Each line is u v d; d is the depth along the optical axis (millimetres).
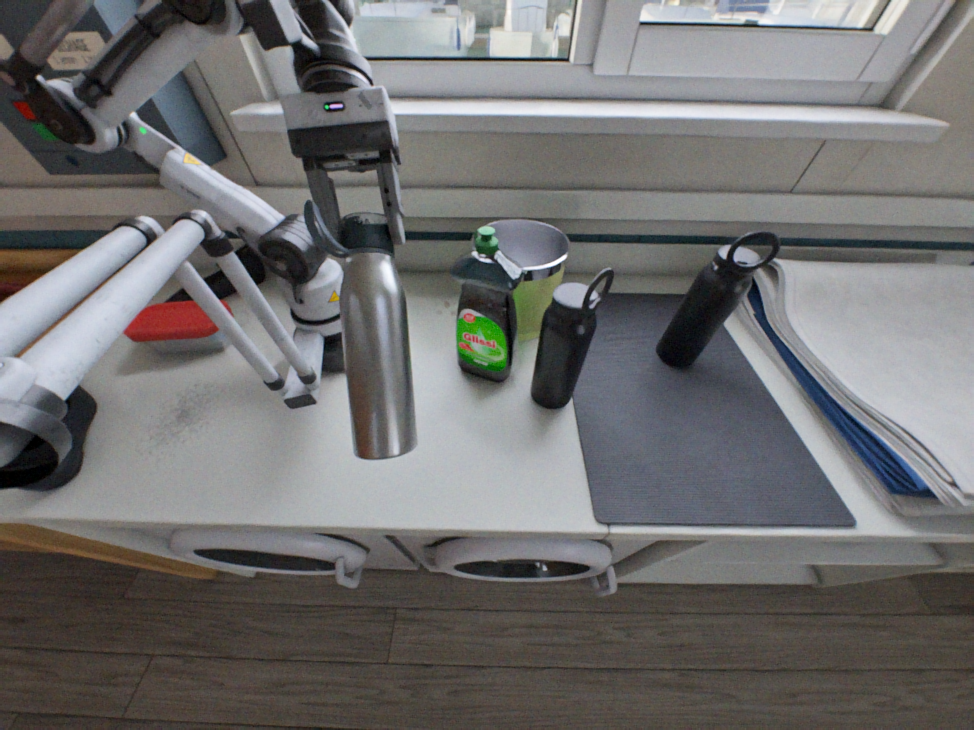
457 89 602
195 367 610
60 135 356
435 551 756
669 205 699
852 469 482
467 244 765
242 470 478
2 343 142
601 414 540
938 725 910
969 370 556
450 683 974
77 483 463
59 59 468
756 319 671
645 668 998
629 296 753
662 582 1125
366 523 431
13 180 697
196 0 265
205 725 910
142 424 528
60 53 463
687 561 801
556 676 986
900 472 423
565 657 1015
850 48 531
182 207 719
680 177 676
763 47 533
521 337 649
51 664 989
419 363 619
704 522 429
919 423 454
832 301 620
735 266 452
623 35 527
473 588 1134
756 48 535
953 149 622
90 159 573
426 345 651
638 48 539
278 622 1068
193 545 651
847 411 496
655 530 427
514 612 1090
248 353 390
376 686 969
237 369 607
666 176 675
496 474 476
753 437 512
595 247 765
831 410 514
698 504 444
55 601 1095
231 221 433
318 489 460
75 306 745
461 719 925
